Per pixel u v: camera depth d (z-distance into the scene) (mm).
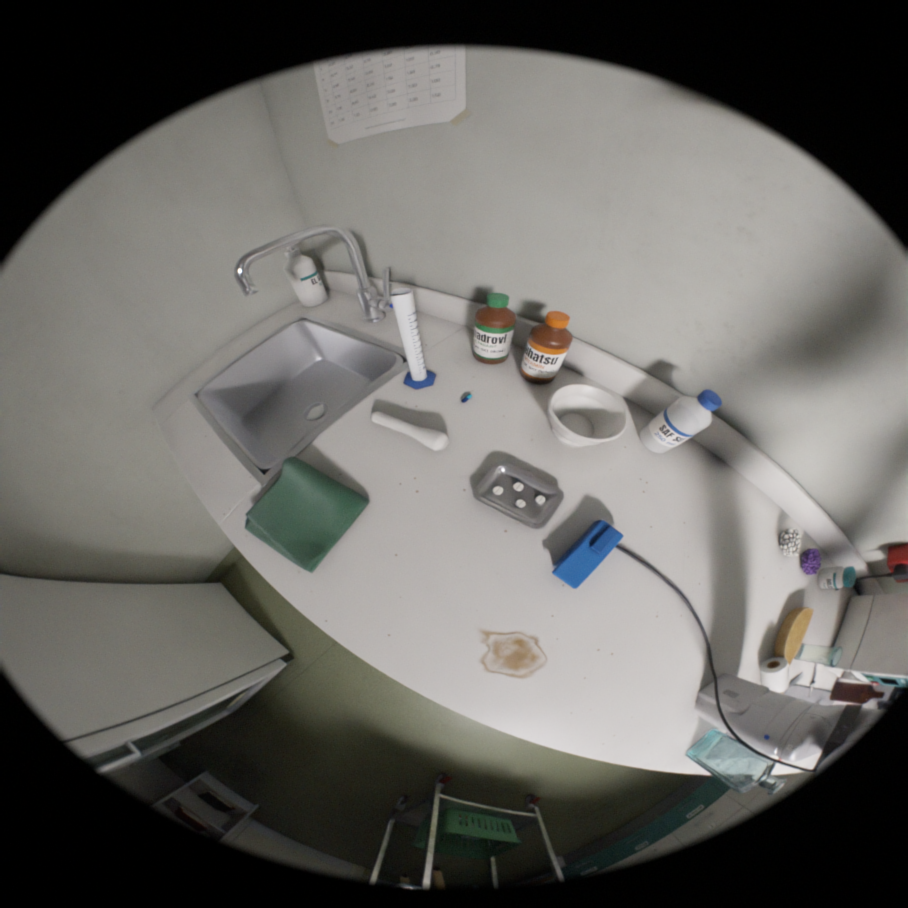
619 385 408
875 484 150
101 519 421
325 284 589
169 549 716
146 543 607
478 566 316
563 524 336
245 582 1076
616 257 235
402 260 427
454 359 456
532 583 306
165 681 329
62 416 238
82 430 300
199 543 851
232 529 331
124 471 454
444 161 181
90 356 241
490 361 439
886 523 141
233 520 337
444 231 320
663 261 203
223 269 365
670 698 215
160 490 594
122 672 237
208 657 554
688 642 254
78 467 318
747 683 165
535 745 720
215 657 578
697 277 193
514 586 305
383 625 284
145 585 604
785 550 285
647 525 332
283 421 592
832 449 202
